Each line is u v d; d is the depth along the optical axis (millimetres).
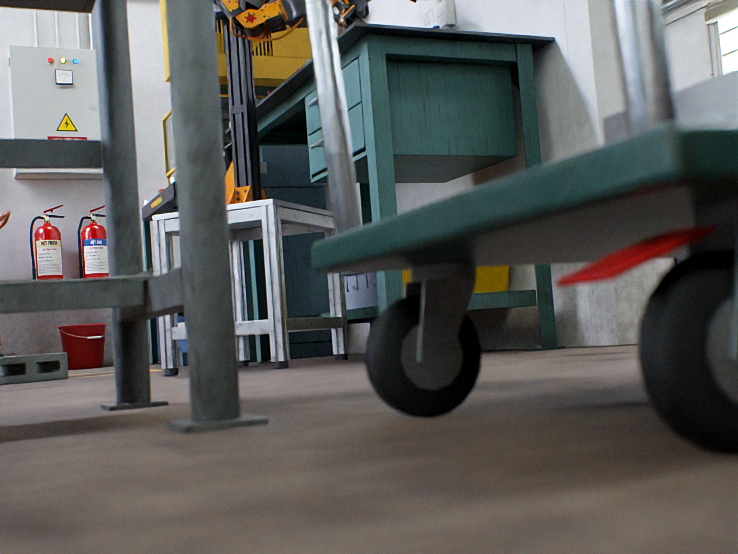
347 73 2507
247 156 2870
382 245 720
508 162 2810
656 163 441
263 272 3386
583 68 2465
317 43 835
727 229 533
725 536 322
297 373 2146
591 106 2442
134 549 372
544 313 2531
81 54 5511
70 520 449
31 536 416
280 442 722
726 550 303
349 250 779
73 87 5476
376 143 2368
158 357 5401
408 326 818
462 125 2539
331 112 832
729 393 487
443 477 494
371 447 647
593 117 2436
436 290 826
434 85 2513
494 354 2453
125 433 905
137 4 5862
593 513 375
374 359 808
